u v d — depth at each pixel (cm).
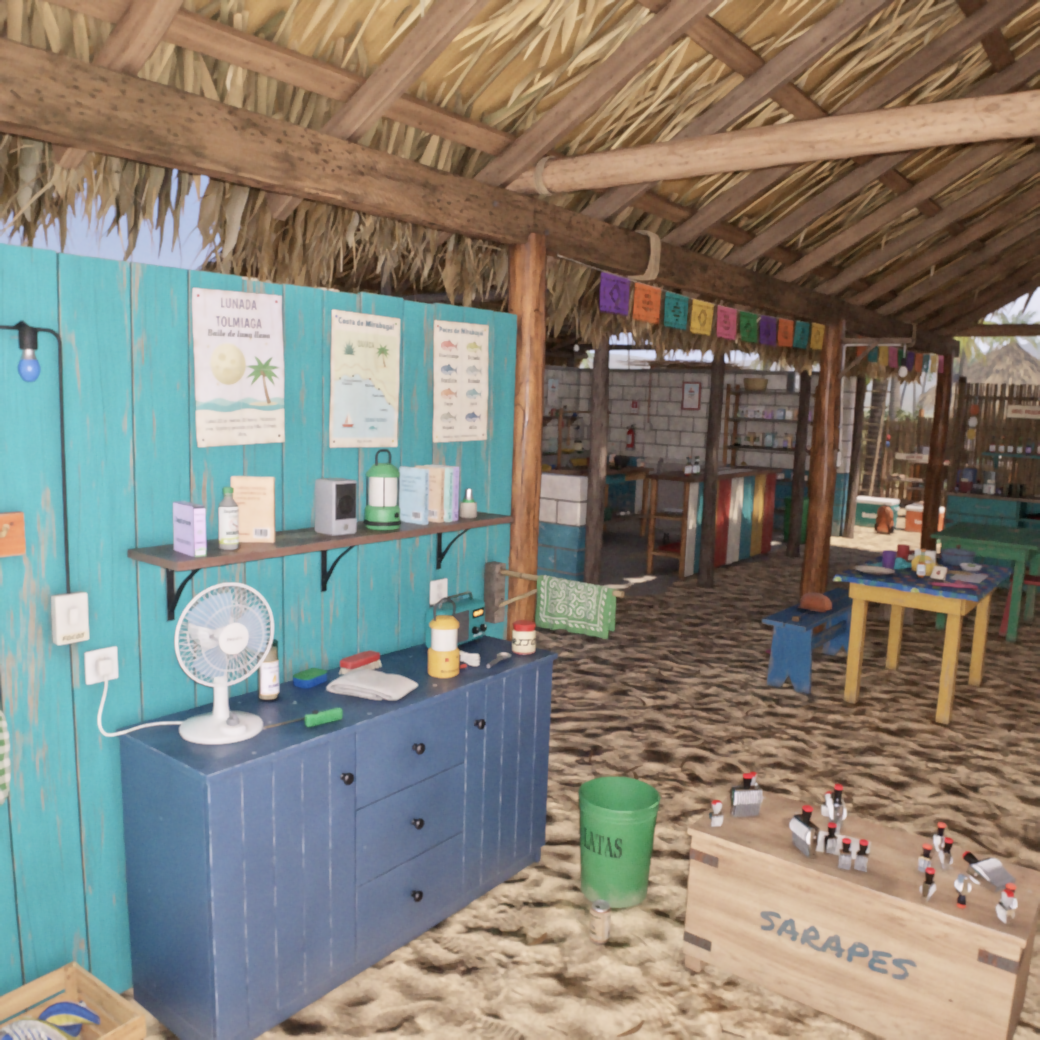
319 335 267.2
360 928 250.6
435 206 298.6
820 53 322.6
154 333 225.4
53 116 197.9
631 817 289.4
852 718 485.8
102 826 228.5
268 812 220.0
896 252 581.4
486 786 290.4
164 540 234.3
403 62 252.8
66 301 206.7
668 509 887.0
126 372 220.7
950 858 234.7
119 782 231.2
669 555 858.9
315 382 268.1
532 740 308.4
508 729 296.5
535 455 350.3
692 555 855.0
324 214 311.9
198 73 240.0
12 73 189.6
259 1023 228.7
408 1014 240.4
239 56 235.9
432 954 267.6
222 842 209.8
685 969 264.7
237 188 297.1
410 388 300.2
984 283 819.7
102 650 222.7
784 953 243.6
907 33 360.1
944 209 560.5
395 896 261.0
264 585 261.9
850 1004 232.9
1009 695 530.5
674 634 652.4
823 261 541.3
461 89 296.2
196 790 208.2
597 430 649.7
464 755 279.4
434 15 243.9
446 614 303.8
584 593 316.8
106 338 215.5
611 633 648.7
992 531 705.0
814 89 380.9
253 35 240.8
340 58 260.1
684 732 458.1
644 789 310.7
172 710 241.7
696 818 362.8
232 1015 217.4
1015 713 498.0
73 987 220.6
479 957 266.9
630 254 398.4
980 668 543.1
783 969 244.2
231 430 246.6
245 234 308.4
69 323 207.9
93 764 224.9
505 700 293.3
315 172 258.2
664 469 1024.5
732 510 916.9
